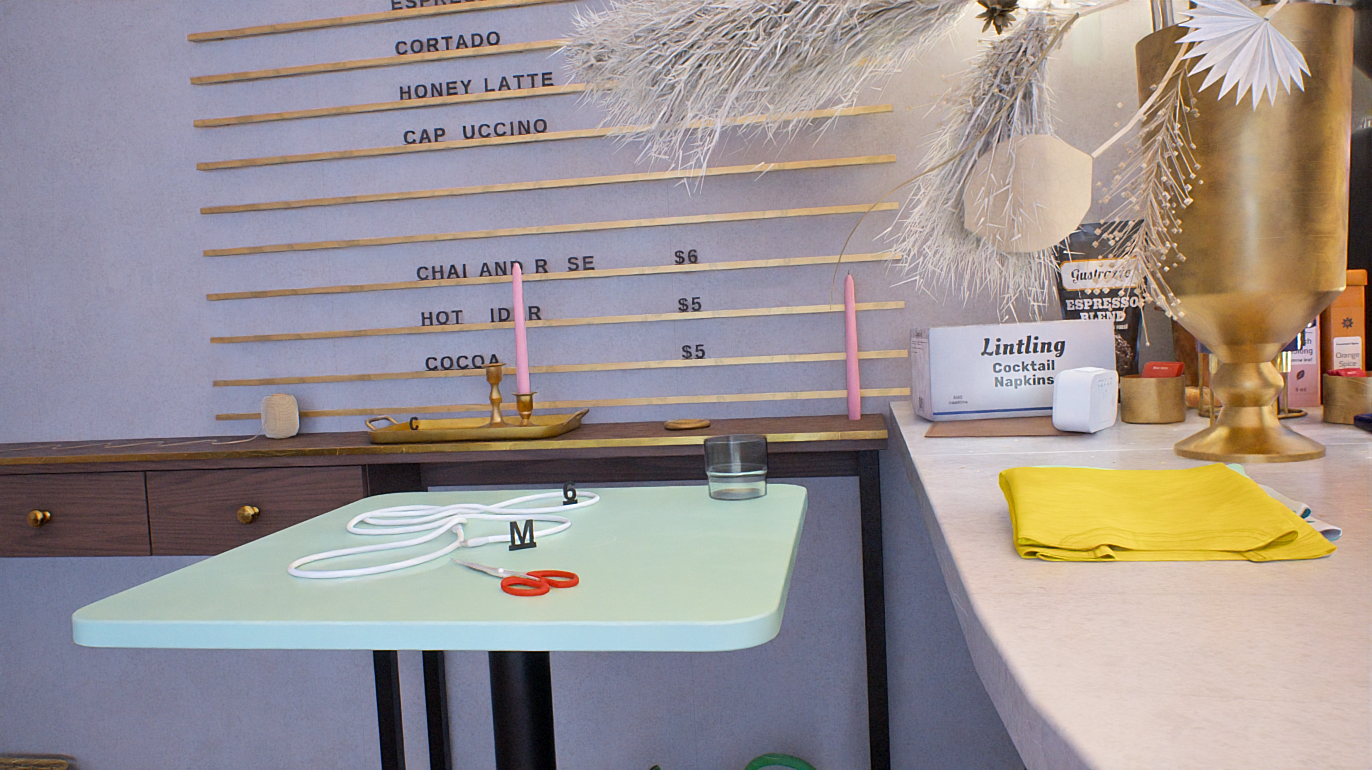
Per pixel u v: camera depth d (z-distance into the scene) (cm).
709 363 187.0
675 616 82.0
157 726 214.6
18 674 219.5
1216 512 68.9
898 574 186.7
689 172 185.1
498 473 194.7
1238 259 96.6
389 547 112.9
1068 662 47.3
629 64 95.5
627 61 91.8
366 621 85.1
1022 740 45.2
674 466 188.9
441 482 196.8
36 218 211.0
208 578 103.4
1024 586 60.3
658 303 190.5
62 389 212.7
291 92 199.7
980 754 186.5
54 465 182.8
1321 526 67.2
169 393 208.7
